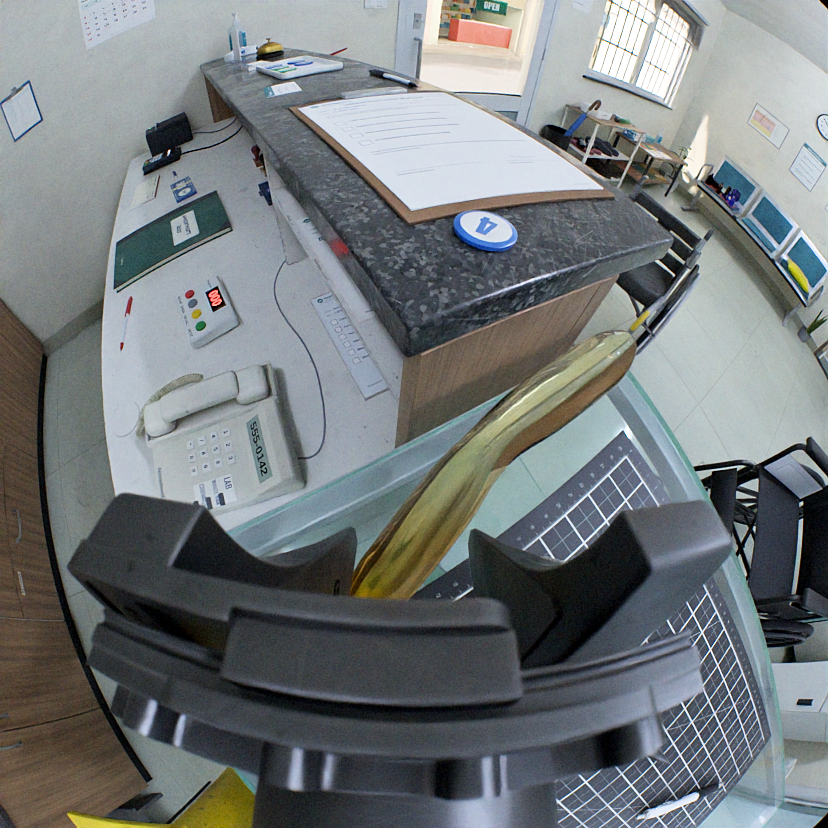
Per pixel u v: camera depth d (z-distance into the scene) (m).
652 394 1.469
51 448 1.144
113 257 0.643
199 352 0.531
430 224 0.211
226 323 0.529
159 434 0.418
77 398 1.269
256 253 0.637
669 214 1.090
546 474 1.275
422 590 0.203
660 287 1.113
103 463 1.156
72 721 0.444
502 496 1.232
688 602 0.196
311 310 0.577
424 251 0.199
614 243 0.226
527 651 0.069
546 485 1.256
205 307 0.535
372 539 0.940
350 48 1.018
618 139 2.147
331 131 0.273
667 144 2.454
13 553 0.647
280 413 0.446
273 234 0.664
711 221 2.593
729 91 1.330
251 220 0.687
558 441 1.335
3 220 0.641
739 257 2.369
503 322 0.220
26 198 0.678
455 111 0.321
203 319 0.524
